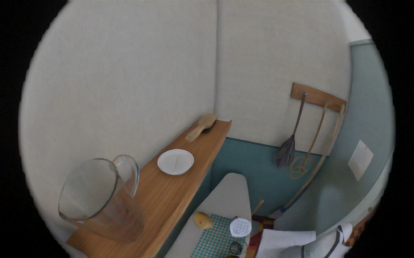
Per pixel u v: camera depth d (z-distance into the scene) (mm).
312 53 365
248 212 536
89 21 50
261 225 1011
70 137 88
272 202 909
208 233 430
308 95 468
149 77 230
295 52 415
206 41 442
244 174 885
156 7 154
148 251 80
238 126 739
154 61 228
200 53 421
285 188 786
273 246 317
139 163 247
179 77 337
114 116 170
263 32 438
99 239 64
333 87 373
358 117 239
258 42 479
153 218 143
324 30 236
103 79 130
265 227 971
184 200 176
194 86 441
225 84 659
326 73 368
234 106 695
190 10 265
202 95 529
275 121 629
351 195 166
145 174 235
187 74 375
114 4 67
